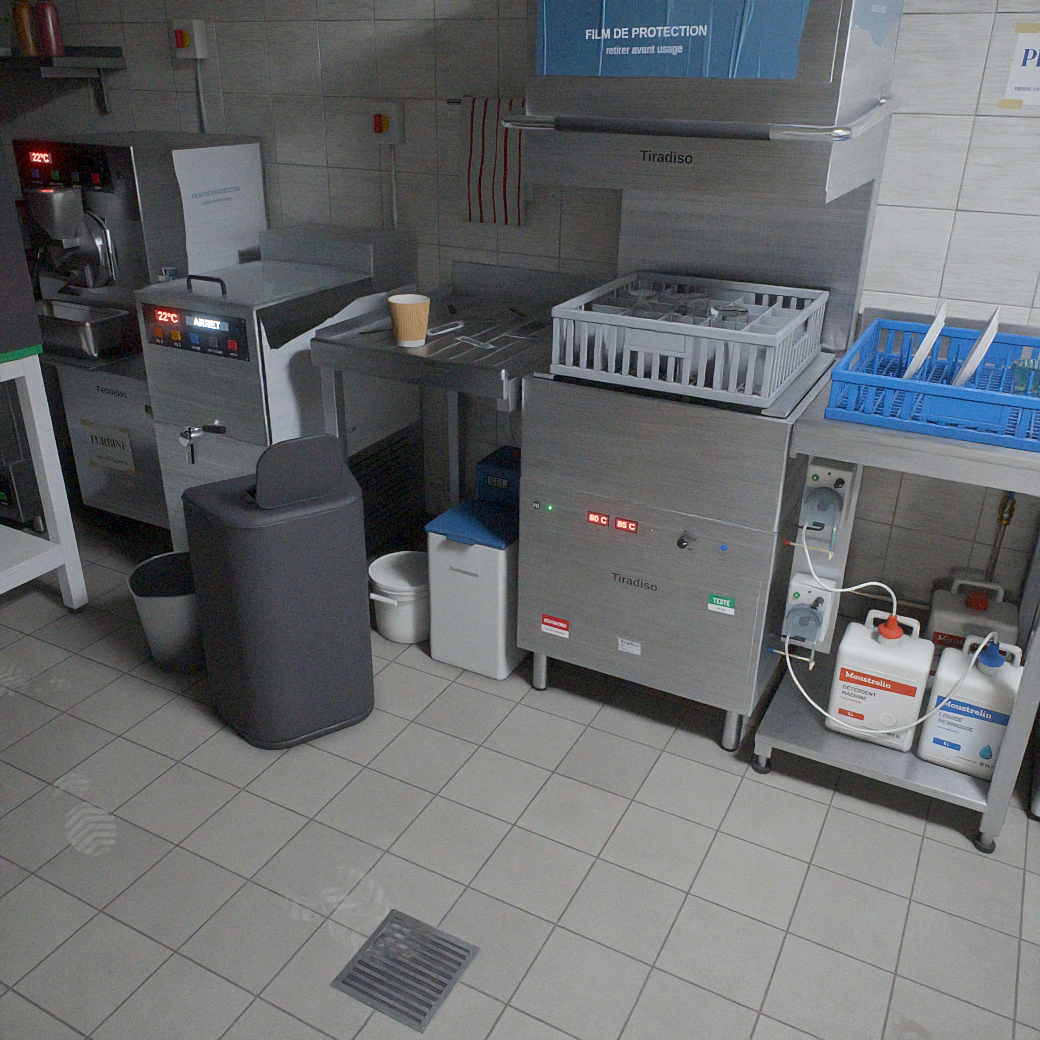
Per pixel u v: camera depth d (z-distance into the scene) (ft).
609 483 7.151
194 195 9.362
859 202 7.280
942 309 6.356
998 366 7.146
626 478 7.067
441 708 8.160
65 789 7.198
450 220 9.393
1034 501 7.823
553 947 5.958
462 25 8.597
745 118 5.753
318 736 7.762
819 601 6.802
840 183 6.002
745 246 7.802
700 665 7.372
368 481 9.701
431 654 8.819
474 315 8.770
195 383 8.363
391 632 9.048
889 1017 5.544
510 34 8.422
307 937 6.004
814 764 7.558
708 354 6.859
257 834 6.801
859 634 7.091
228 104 10.124
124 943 5.947
